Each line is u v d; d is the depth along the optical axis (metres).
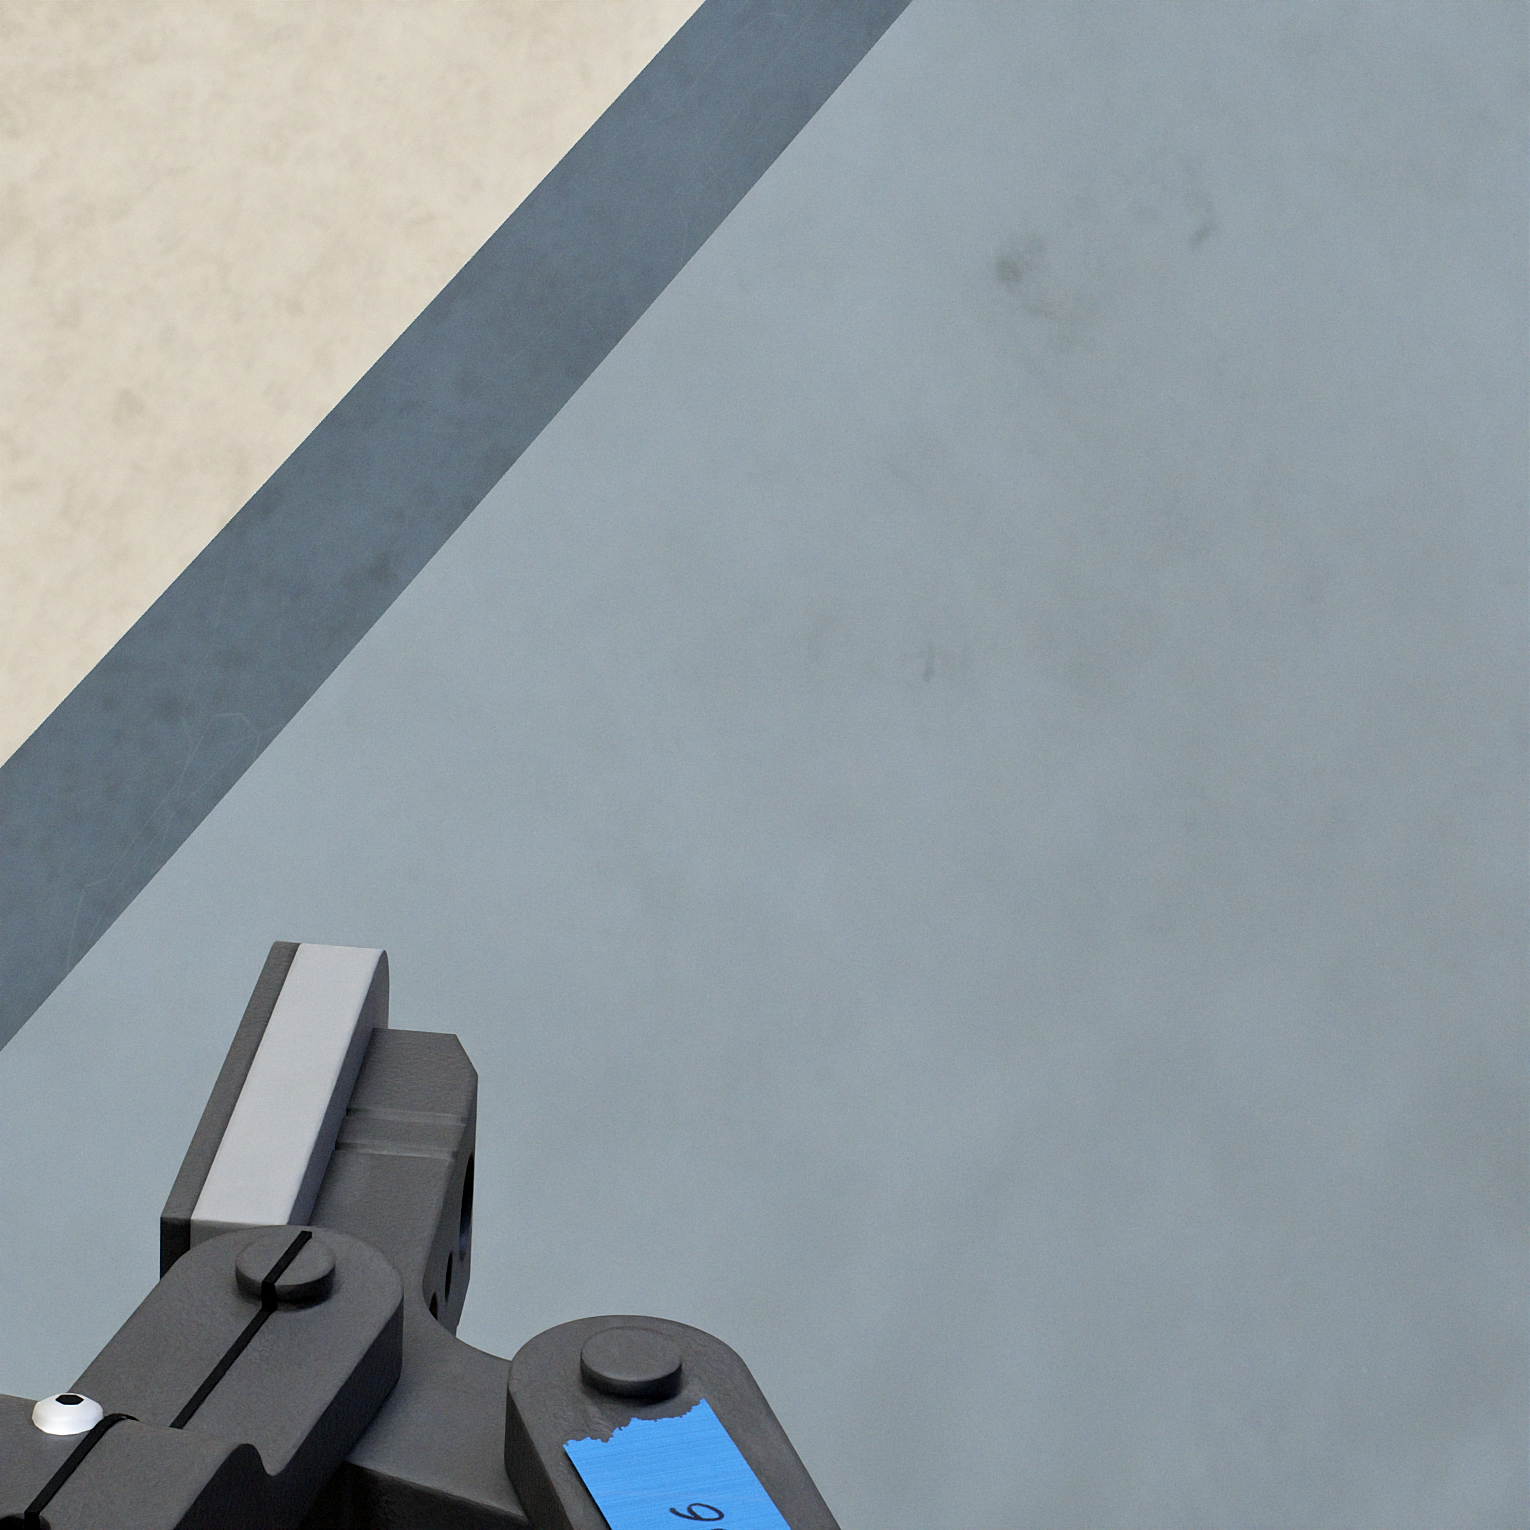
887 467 0.591
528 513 0.551
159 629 0.514
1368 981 0.624
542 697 0.546
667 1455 0.177
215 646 0.518
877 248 0.600
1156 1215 0.588
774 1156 0.551
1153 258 0.633
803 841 0.566
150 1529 0.161
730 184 0.586
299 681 0.524
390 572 0.536
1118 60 0.638
